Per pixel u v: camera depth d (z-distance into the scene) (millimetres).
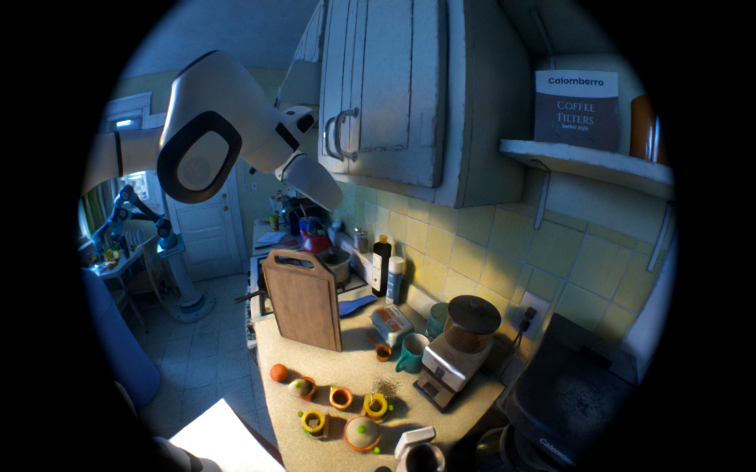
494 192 270
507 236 418
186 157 135
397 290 736
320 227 1503
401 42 202
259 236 1373
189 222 1807
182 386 790
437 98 184
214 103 140
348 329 628
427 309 674
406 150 239
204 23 718
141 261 1340
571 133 185
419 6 159
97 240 623
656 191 104
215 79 126
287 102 516
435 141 194
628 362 117
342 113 312
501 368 425
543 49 222
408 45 194
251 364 1189
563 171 269
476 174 224
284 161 253
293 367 459
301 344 543
